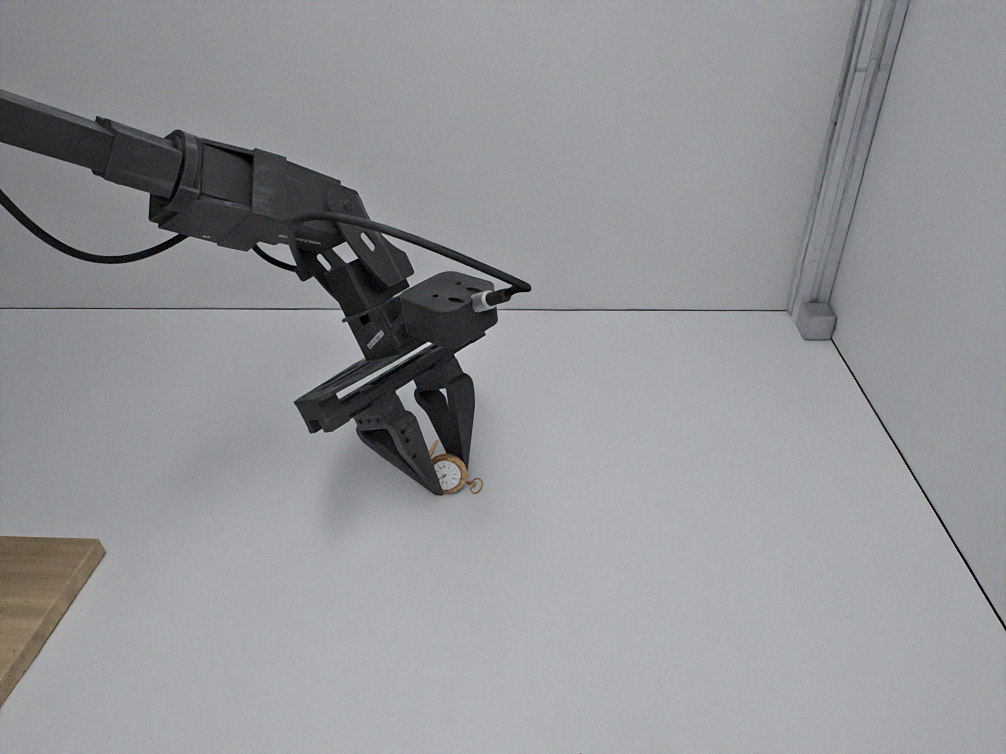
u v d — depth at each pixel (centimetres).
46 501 54.1
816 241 66.1
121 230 73.9
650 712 38.6
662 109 63.1
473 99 63.7
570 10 59.0
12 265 77.3
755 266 71.2
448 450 53.8
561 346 69.7
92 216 73.1
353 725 38.6
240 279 76.3
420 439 48.8
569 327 72.6
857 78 57.8
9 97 33.8
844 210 64.2
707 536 48.8
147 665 42.1
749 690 39.5
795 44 59.3
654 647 41.9
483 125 65.0
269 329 74.5
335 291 48.7
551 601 44.9
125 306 79.3
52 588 45.2
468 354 69.1
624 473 54.3
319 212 37.9
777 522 49.7
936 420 50.0
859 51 56.6
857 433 57.2
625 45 60.3
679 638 42.3
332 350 70.6
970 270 46.1
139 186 37.6
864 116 59.6
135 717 39.5
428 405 53.5
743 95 61.9
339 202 45.8
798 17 58.1
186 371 68.4
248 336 73.4
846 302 65.6
